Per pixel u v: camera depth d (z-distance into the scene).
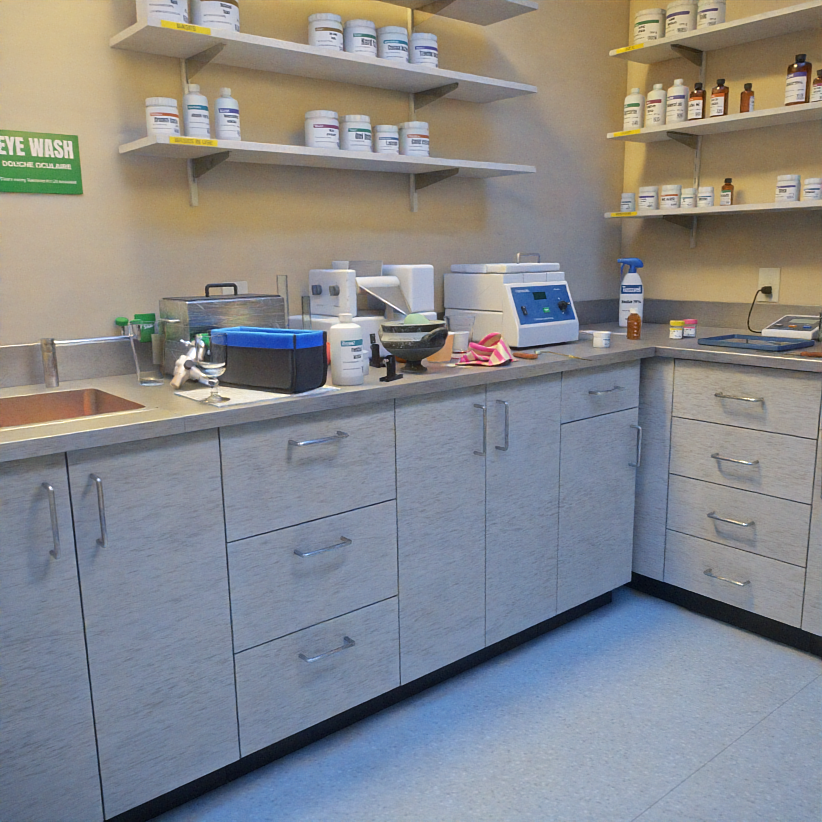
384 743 1.985
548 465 2.314
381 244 2.586
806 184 2.596
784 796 1.770
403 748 1.964
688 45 2.885
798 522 2.288
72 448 1.411
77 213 1.973
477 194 2.826
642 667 2.327
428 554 2.052
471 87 2.483
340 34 2.153
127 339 2.016
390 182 2.574
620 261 3.415
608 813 1.726
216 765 1.730
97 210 2.002
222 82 2.164
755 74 2.868
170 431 1.525
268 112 2.263
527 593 2.337
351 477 1.854
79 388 1.880
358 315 2.237
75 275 1.991
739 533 2.435
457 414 2.047
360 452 1.861
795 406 2.248
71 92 1.924
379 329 2.107
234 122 1.985
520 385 2.186
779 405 2.283
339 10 2.363
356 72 2.254
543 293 2.573
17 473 1.381
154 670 1.602
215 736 1.717
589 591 2.539
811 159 2.761
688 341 2.654
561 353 2.394
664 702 2.145
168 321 1.923
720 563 2.499
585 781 1.831
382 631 1.988
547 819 1.710
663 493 2.625
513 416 2.186
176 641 1.625
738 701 2.145
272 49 1.988
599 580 2.566
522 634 2.470
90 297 2.022
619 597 2.799
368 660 1.971
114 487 1.495
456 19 2.622
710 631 2.540
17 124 1.859
